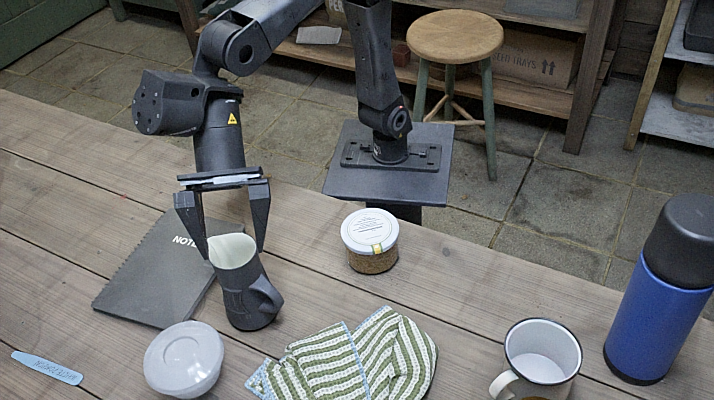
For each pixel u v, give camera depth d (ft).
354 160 3.662
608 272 5.938
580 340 2.513
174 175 3.514
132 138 3.814
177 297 2.805
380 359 2.373
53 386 2.562
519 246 6.273
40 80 9.566
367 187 3.525
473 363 2.478
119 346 2.681
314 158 7.595
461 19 6.178
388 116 3.338
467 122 6.510
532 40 7.085
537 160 7.222
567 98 7.142
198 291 2.821
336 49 8.414
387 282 2.817
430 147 3.703
